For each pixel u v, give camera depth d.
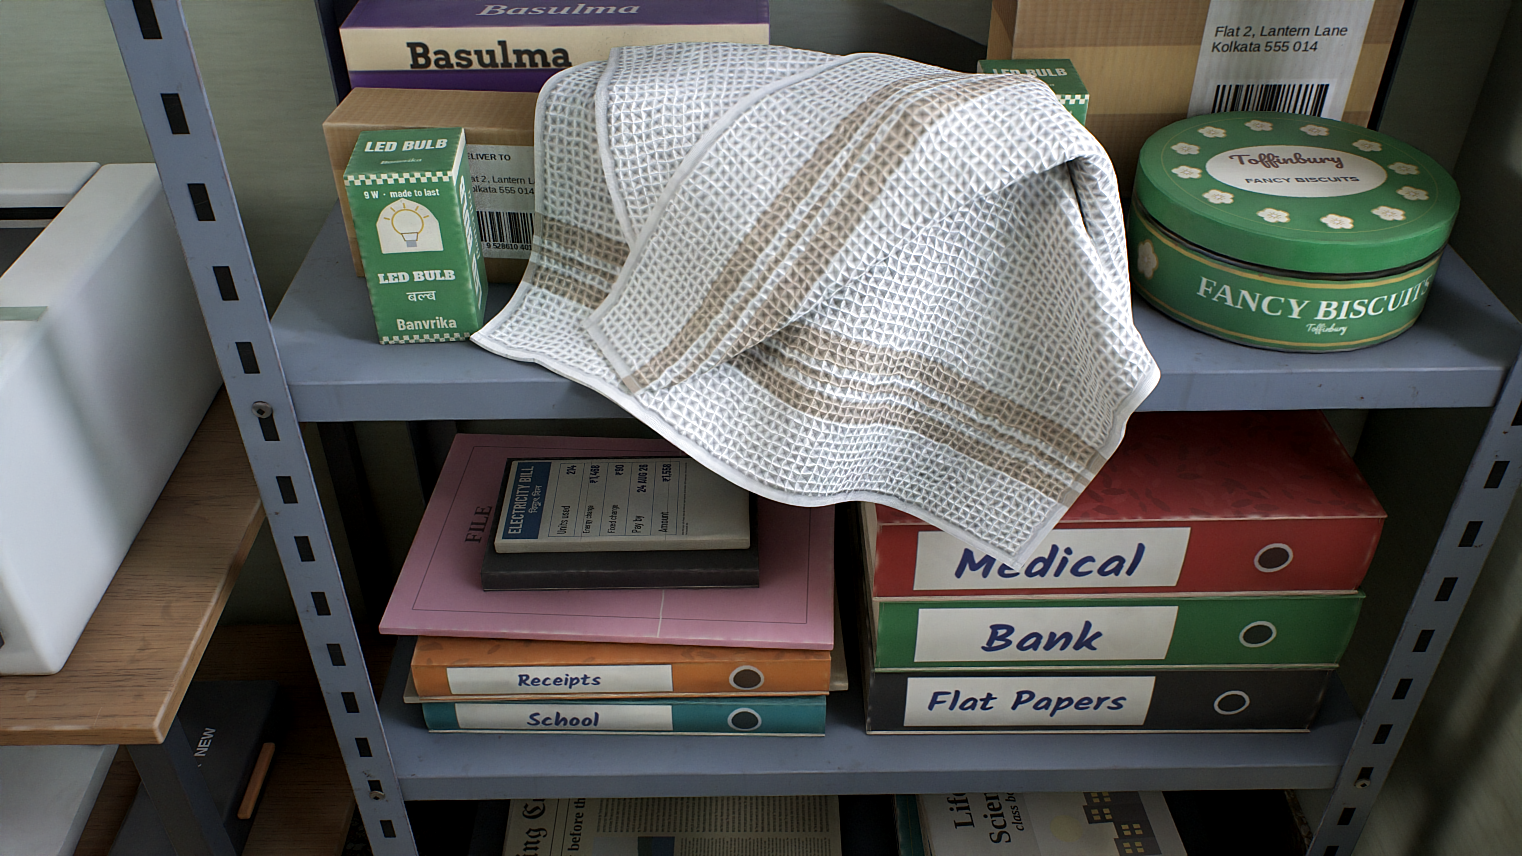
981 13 0.983
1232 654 0.956
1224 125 0.859
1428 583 0.863
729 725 1.003
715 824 1.317
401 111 0.808
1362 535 0.887
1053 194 0.686
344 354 0.785
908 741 1.007
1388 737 0.959
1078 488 0.797
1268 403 0.776
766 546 1.036
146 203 0.939
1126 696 0.983
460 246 0.756
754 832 1.309
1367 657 1.226
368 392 0.765
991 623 0.934
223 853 0.890
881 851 1.355
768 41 0.836
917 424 0.780
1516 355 0.755
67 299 0.829
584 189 0.770
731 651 0.966
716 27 0.830
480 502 1.084
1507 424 0.782
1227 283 0.766
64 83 1.010
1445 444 1.083
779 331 0.740
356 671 0.906
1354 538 0.888
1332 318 0.758
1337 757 0.991
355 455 1.198
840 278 0.699
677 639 0.957
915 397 0.767
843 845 1.361
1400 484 1.159
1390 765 0.979
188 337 1.004
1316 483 0.904
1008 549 0.833
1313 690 0.979
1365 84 0.890
